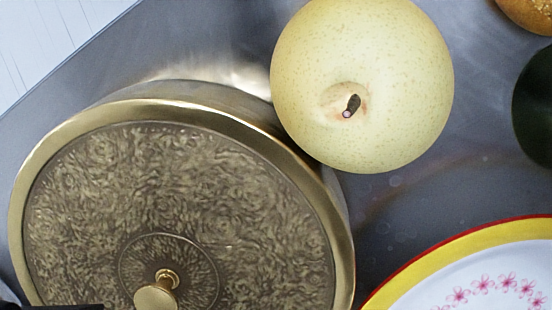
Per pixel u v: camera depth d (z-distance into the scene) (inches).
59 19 13.48
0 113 15.26
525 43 8.52
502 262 10.44
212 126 9.00
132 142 9.55
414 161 10.24
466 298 11.09
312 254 9.70
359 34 6.80
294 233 9.59
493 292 10.84
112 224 10.47
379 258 11.43
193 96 9.23
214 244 10.12
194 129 9.15
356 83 6.97
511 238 8.50
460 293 11.07
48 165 10.21
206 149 9.25
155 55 10.57
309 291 10.08
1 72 14.62
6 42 14.14
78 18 13.35
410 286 9.49
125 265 10.86
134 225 10.36
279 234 9.67
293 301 10.28
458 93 9.39
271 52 9.99
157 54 10.55
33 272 11.66
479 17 8.61
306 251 9.70
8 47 14.20
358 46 6.76
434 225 10.75
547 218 8.15
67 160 10.05
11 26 13.88
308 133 7.72
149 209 10.11
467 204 10.34
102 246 10.80
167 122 9.20
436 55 6.88
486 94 9.23
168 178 9.70
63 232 10.89
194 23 10.08
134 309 11.39
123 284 11.13
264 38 9.90
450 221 10.61
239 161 9.21
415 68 6.64
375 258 11.45
